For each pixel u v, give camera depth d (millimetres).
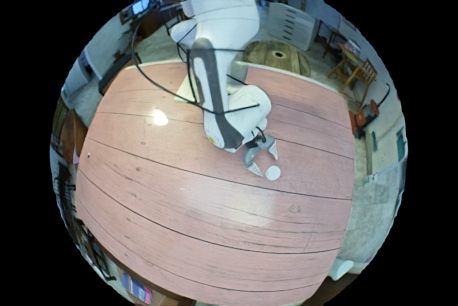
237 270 465
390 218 776
